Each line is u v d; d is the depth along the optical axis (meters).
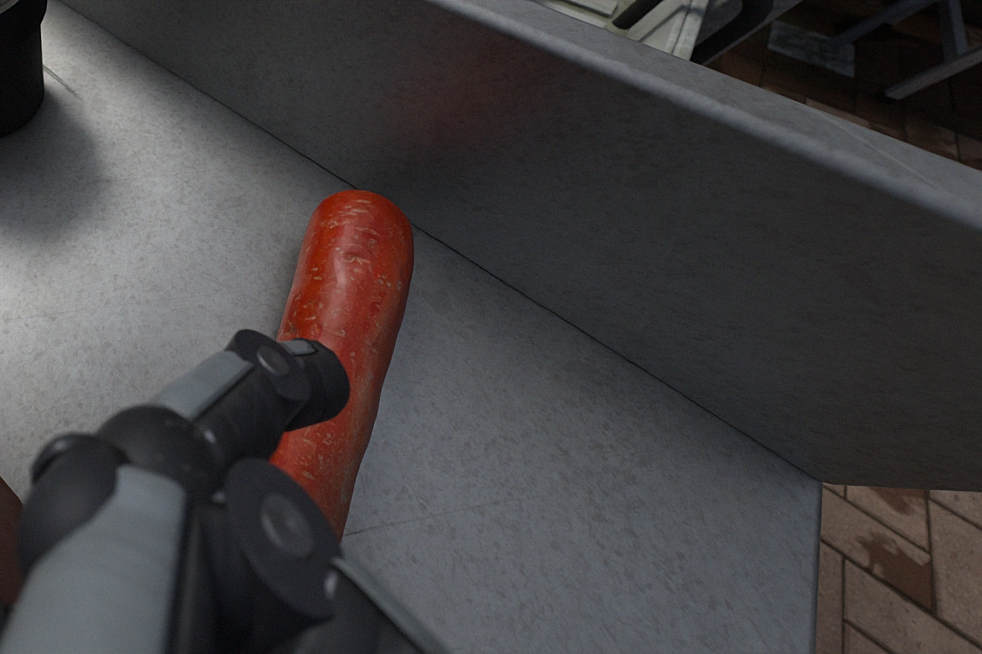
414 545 0.136
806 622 0.125
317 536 0.051
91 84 0.253
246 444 0.060
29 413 0.157
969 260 0.094
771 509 0.140
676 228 0.128
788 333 0.125
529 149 0.143
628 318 0.155
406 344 0.169
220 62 0.223
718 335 0.138
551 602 0.128
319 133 0.205
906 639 0.697
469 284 0.183
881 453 0.127
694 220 0.124
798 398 0.133
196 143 0.227
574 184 0.140
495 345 0.169
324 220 0.164
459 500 0.142
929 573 0.740
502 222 0.166
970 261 0.094
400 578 0.131
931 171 0.096
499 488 0.143
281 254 0.191
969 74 1.415
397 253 0.149
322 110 0.195
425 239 0.195
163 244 0.195
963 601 0.720
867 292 0.108
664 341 0.151
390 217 0.156
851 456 0.132
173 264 0.189
